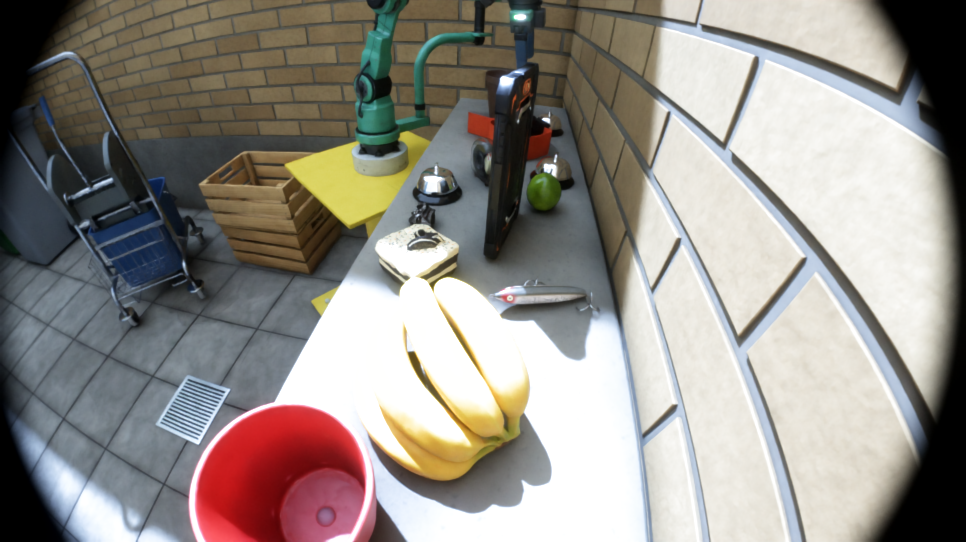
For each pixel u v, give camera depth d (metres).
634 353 0.328
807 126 0.129
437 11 0.988
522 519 0.229
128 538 0.573
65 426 0.742
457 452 0.224
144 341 1.052
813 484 0.100
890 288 0.083
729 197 0.201
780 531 0.108
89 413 0.802
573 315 0.383
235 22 1.042
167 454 0.776
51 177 0.652
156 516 0.642
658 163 0.321
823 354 0.113
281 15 1.025
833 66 0.109
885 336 0.084
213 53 1.128
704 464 0.182
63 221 1.369
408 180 0.604
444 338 0.243
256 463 0.196
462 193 0.575
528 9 0.479
